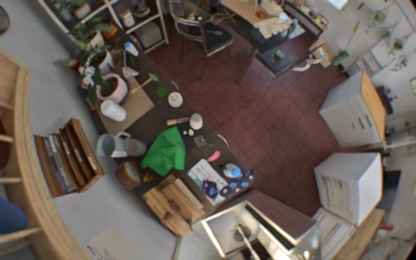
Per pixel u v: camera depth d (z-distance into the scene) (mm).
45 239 67
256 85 1608
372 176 555
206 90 1587
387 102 897
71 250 69
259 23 915
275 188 1361
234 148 1457
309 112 1546
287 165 1412
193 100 1562
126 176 501
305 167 1401
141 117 696
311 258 358
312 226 419
